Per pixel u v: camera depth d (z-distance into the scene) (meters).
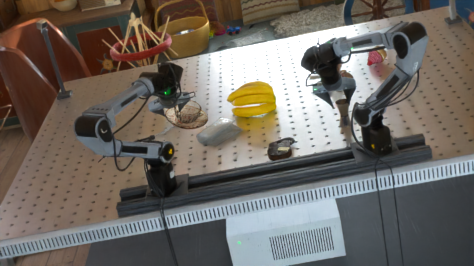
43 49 4.366
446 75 2.627
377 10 4.189
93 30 4.880
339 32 3.251
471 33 2.932
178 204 2.190
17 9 5.193
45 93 3.946
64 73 4.447
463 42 2.866
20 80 3.941
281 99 2.729
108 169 2.498
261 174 2.240
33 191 2.463
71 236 2.183
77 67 4.429
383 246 2.862
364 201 3.170
